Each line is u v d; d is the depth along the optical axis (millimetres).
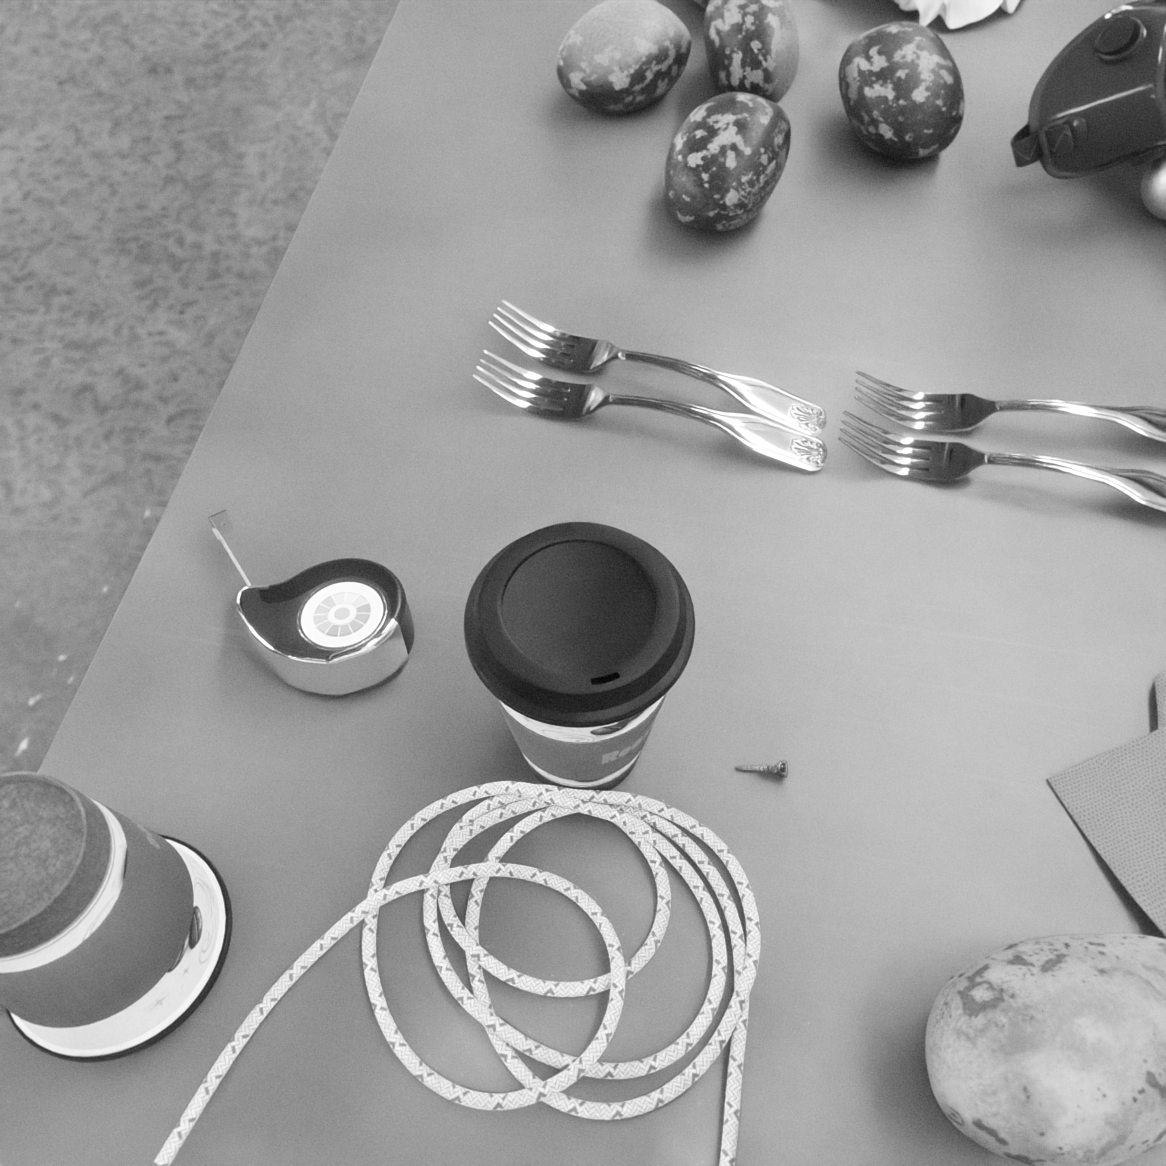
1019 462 561
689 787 486
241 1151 414
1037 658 518
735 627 529
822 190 696
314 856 471
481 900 457
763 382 598
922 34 684
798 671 516
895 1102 420
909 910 457
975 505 566
